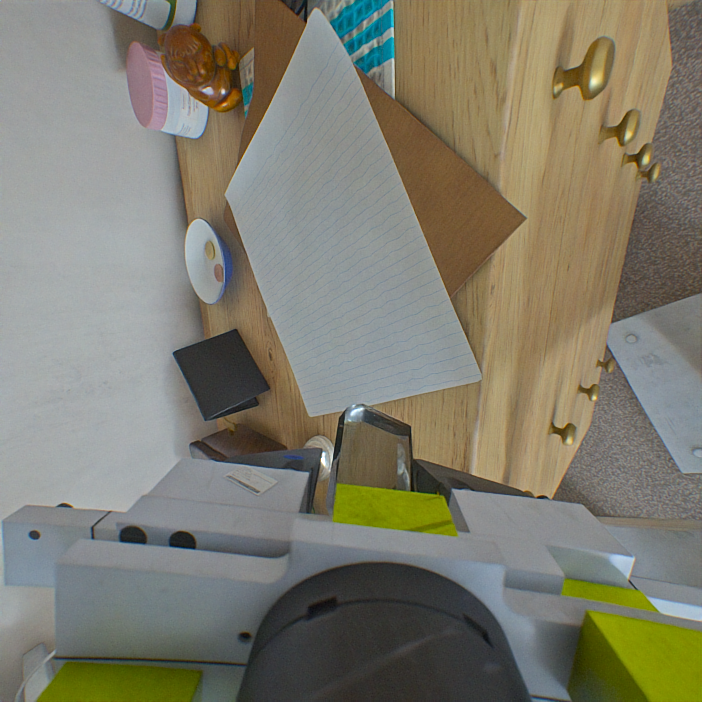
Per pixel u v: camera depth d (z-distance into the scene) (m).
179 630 0.074
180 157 0.468
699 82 0.707
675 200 0.756
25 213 0.394
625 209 0.650
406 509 0.082
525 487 0.457
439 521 0.079
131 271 0.476
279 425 0.442
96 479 0.491
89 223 0.434
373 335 0.287
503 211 0.201
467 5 0.194
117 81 0.432
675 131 0.737
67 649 0.076
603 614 0.069
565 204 0.351
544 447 0.501
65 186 0.413
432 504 0.084
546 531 0.096
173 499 0.091
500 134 0.196
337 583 0.066
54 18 0.389
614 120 0.435
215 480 0.102
